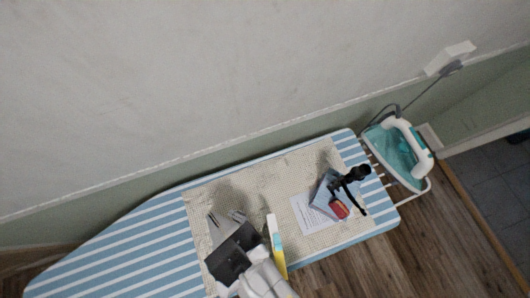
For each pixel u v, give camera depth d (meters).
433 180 1.571
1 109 0.289
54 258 1.318
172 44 0.290
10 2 0.195
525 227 1.462
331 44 0.407
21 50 0.233
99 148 0.448
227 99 0.450
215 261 0.248
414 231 1.458
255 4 0.280
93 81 0.299
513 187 1.551
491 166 1.602
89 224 0.925
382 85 0.673
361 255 1.412
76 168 0.486
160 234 0.648
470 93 1.229
